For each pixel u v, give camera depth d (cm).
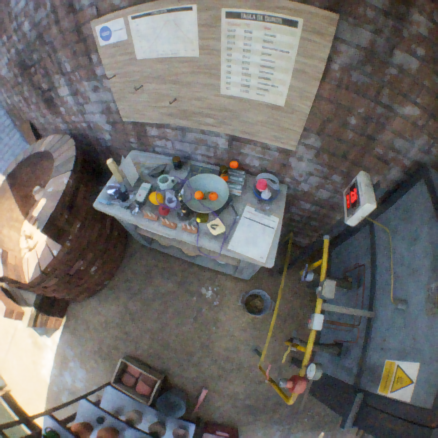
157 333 147.9
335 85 56.5
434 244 43.5
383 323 59.4
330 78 54.9
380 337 57.0
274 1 34.9
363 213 58.2
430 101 36.0
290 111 73.8
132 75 76.5
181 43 58.2
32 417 27.4
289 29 42.9
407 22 18.5
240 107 80.8
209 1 39.9
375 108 55.1
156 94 85.5
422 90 35.3
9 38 39.2
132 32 54.3
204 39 55.1
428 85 31.7
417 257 52.2
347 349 76.2
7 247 105.9
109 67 72.7
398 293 57.6
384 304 64.3
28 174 131.3
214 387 124.6
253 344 144.1
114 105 100.3
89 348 133.8
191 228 102.5
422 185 55.3
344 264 117.8
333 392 65.2
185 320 154.8
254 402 116.1
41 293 110.4
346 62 46.0
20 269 87.3
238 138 100.8
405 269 58.0
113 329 146.4
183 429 89.0
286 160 102.6
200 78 72.4
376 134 64.7
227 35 51.7
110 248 158.4
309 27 39.4
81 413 65.0
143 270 176.3
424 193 53.6
